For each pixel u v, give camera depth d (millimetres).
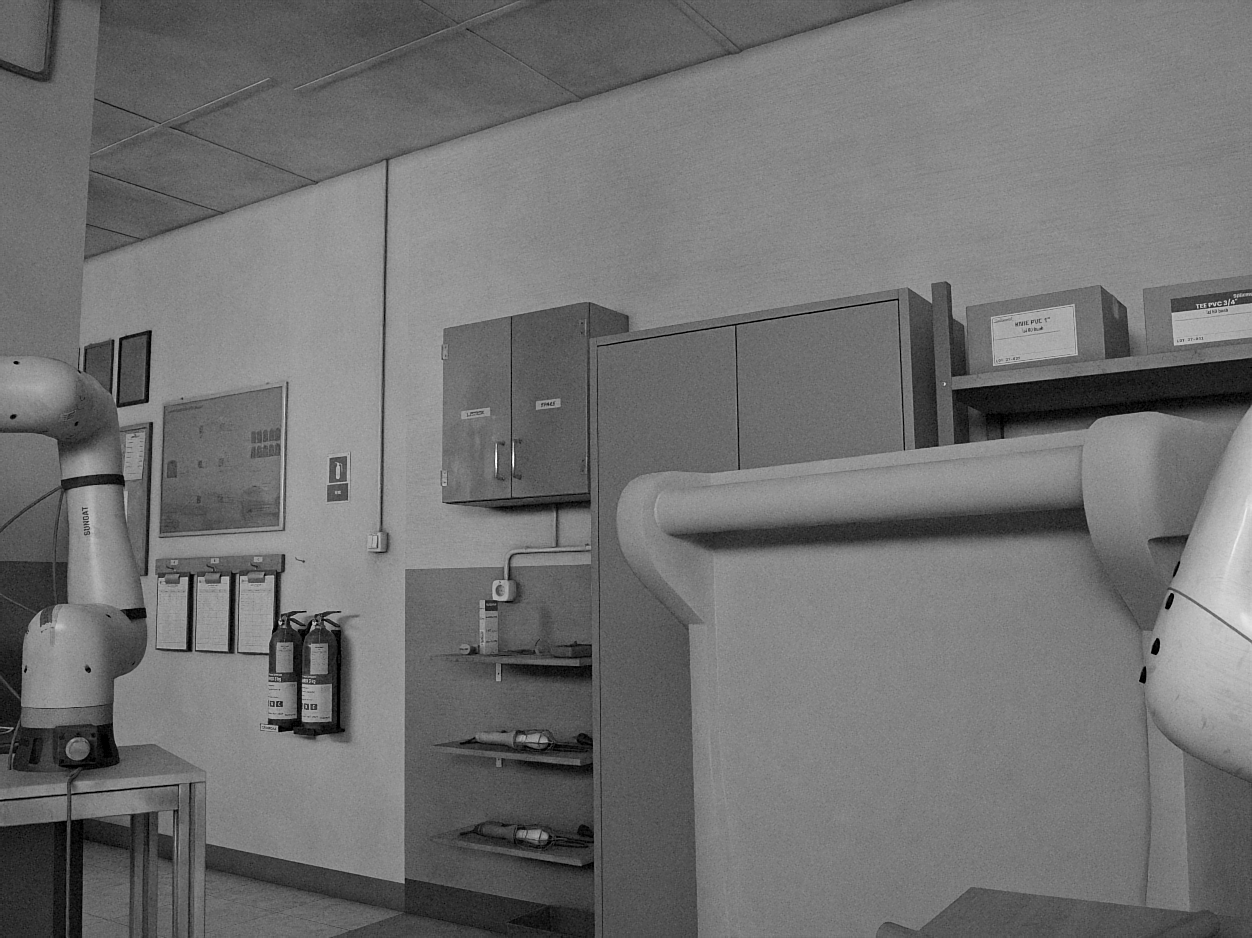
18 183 2737
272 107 3666
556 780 3482
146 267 4976
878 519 1386
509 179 3802
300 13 3064
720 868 1661
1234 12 2576
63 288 2826
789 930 1584
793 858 1585
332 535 4139
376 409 4065
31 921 2631
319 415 4235
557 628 3529
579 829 3355
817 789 1560
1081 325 2334
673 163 3433
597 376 2976
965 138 2924
